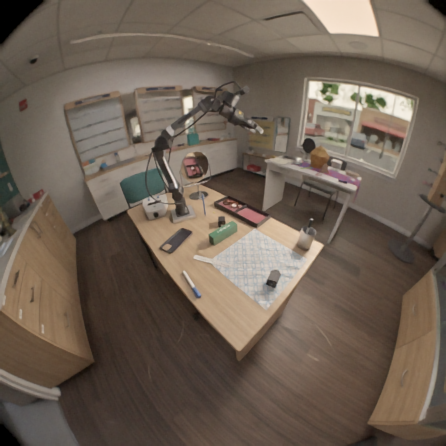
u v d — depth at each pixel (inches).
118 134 73.51
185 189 46.71
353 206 95.31
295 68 72.31
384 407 15.51
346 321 41.67
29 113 28.16
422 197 44.95
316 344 37.62
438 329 16.49
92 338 35.26
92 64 39.35
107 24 17.26
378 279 52.45
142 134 83.99
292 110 92.13
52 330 19.75
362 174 81.66
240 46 59.23
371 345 34.00
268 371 33.24
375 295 47.18
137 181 53.76
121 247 68.37
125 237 74.11
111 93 55.19
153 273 57.67
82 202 75.40
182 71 77.11
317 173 59.98
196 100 96.31
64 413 13.26
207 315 18.44
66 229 57.90
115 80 54.49
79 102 45.54
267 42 52.52
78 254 63.40
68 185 64.57
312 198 105.39
